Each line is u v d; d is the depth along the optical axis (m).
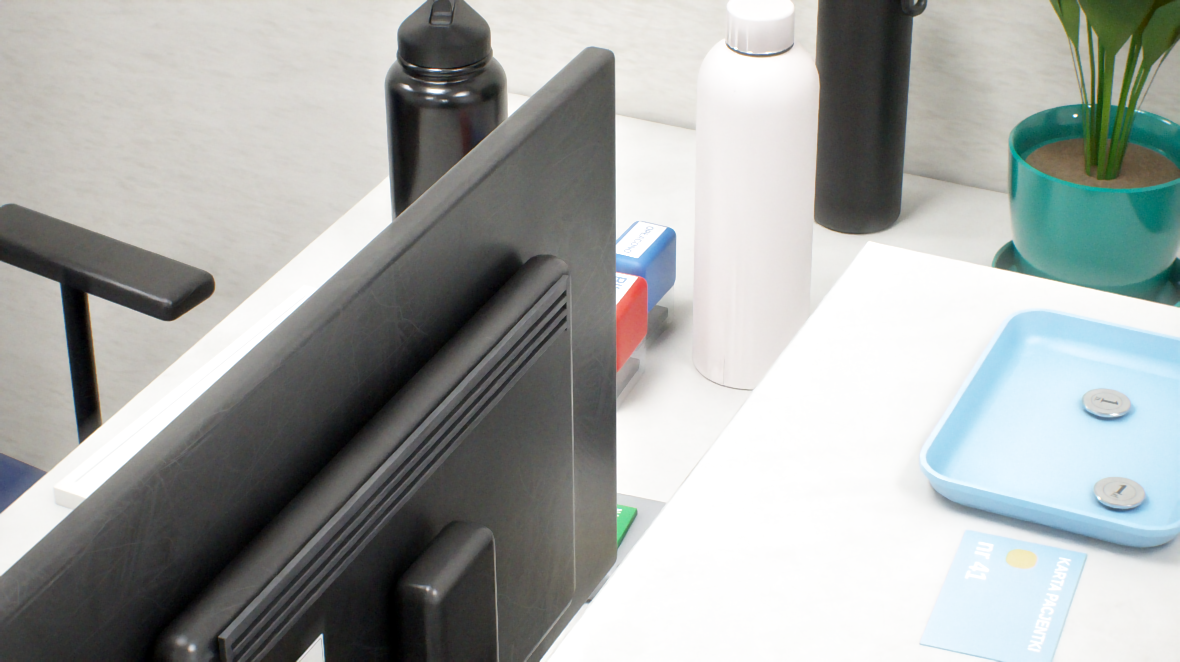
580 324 1.285
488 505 1.162
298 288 1.902
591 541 1.368
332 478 1.035
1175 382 1.201
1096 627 1.042
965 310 1.263
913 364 1.219
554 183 1.214
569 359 1.214
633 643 1.036
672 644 1.035
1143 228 1.769
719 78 1.664
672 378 1.788
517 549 1.207
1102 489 1.117
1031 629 1.040
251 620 0.965
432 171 1.836
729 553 1.089
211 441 0.964
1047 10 1.935
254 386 0.988
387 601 1.084
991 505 1.103
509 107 2.164
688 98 2.118
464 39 1.799
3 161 2.508
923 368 1.216
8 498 2.123
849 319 1.256
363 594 1.060
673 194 2.026
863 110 1.907
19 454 2.714
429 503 1.101
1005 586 1.065
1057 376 1.206
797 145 1.680
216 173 2.391
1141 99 1.937
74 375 2.158
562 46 2.148
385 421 1.071
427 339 1.122
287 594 0.988
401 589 1.074
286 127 2.326
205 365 1.782
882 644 1.034
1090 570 1.076
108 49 2.375
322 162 2.327
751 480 1.136
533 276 1.177
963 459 1.146
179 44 2.333
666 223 1.984
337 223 1.989
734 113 1.663
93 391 2.170
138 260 2.072
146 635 0.951
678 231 1.973
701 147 1.701
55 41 2.399
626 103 2.148
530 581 1.231
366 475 1.044
